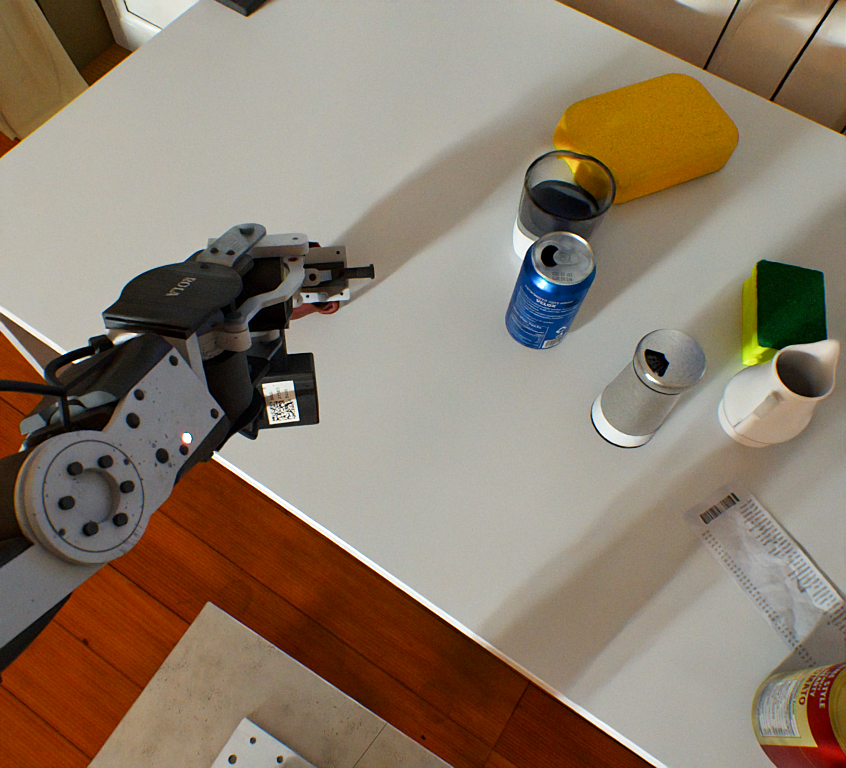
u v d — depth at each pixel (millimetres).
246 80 875
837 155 867
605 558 644
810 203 832
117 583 1328
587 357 732
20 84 1705
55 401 364
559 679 599
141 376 352
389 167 827
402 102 872
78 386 363
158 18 1763
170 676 830
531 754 1238
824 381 630
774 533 660
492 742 1243
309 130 846
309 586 1341
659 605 628
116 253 760
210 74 877
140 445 340
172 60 884
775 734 558
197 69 879
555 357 730
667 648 613
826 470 690
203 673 833
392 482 665
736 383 670
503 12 949
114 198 790
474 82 892
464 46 918
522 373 720
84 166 807
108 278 746
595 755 1241
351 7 940
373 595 1339
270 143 834
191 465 368
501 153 844
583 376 722
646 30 1073
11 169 801
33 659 1266
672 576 640
